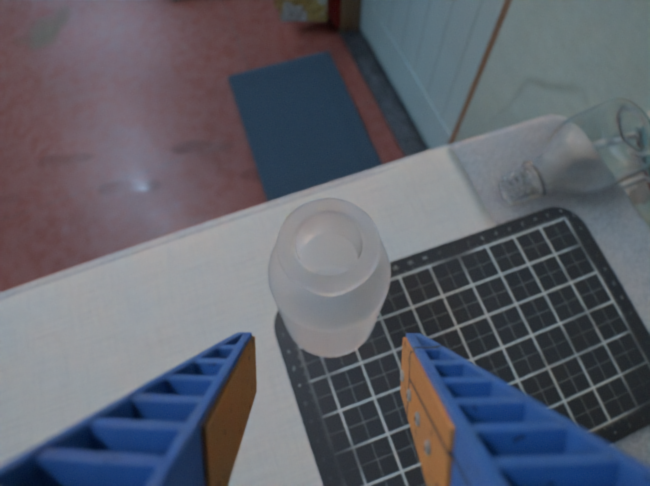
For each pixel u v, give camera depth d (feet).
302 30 5.428
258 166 4.598
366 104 4.964
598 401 0.999
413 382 0.366
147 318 1.084
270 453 0.967
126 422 0.246
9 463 0.198
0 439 0.967
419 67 4.258
